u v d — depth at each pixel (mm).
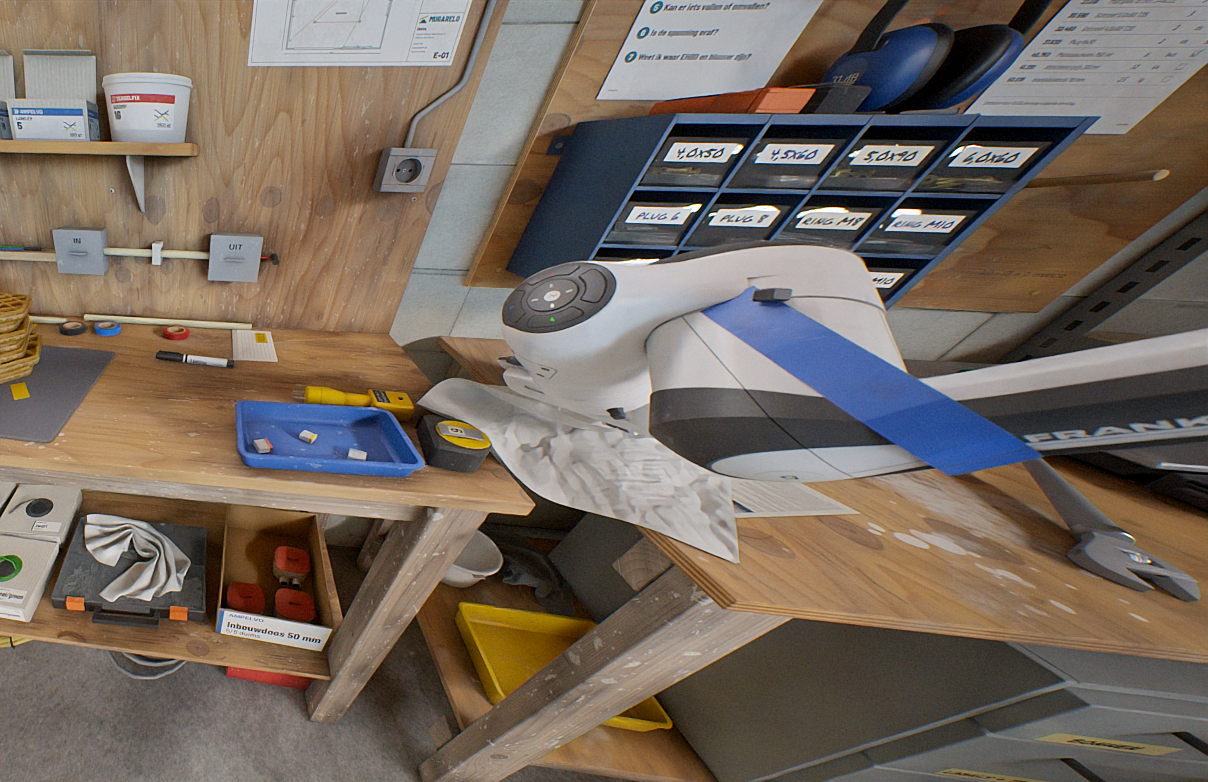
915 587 366
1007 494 472
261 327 892
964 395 195
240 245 759
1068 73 548
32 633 867
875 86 518
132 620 867
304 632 812
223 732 901
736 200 597
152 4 620
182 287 870
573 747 730
